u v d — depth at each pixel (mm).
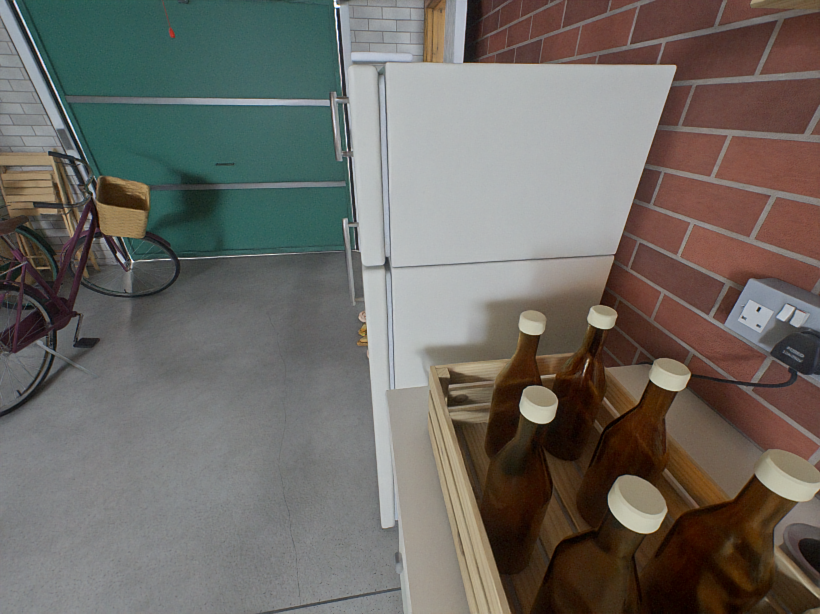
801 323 476
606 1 851
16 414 1799
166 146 3056
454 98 615
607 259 832
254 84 2927
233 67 2853
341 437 1671
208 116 2992
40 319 1980
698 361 676
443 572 427
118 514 1367
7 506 1399
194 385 1976
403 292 795
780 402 548
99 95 2824
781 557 319
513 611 389
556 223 765
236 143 3119
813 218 494
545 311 883
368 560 1228
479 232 749
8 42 2550
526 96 631
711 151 625
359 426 1728
